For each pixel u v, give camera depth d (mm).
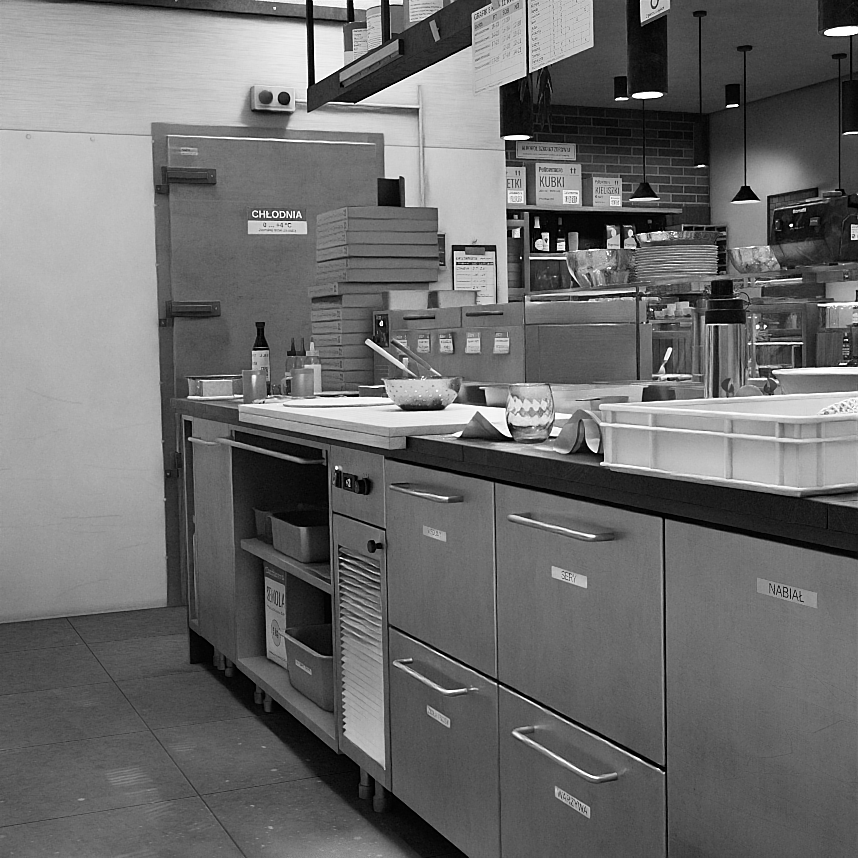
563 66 9259
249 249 5526
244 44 5521
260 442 3909
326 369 4532
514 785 2227
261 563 3929
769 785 1584
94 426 5351
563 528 1946
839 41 8642
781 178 10537
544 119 3464
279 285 5585
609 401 2794
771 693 1573
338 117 5702
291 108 5554
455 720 2445
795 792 1540
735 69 9493
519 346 3408
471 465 2287
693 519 1736
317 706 3388
